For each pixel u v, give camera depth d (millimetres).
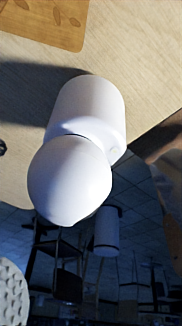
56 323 7447
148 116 252
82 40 156
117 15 174
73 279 1593
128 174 1559
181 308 4502
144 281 4855
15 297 72
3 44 199
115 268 4036
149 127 266
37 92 238
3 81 230
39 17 147
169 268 3704
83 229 2527
